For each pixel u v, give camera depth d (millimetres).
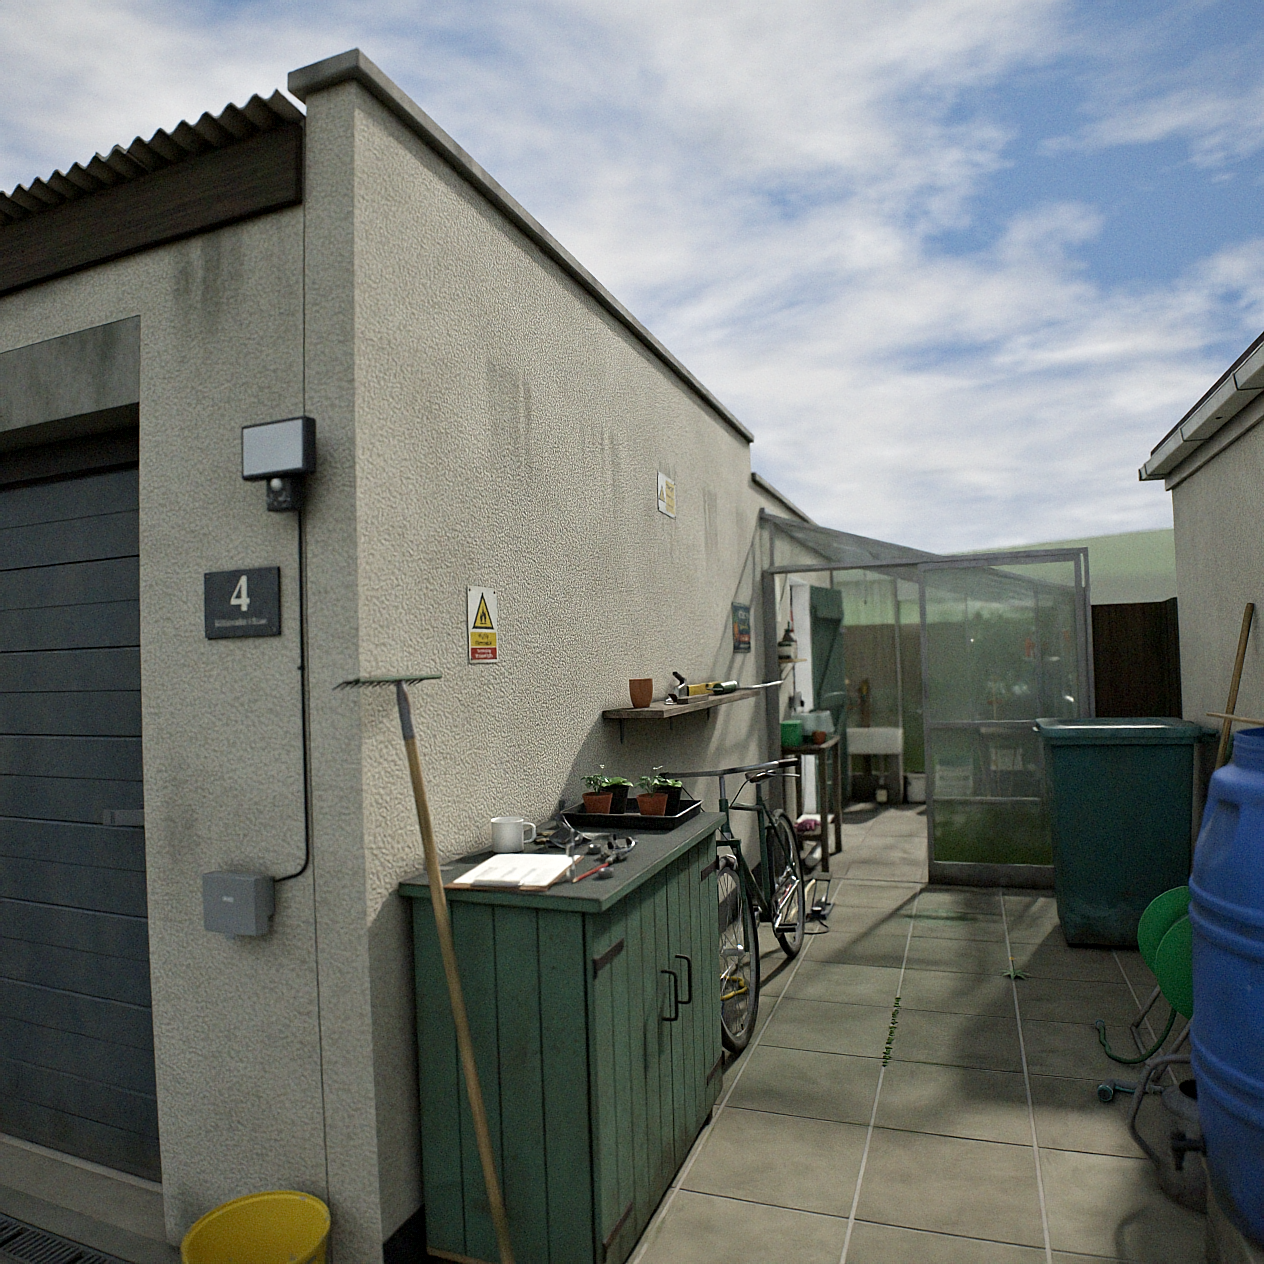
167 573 2057
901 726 8289
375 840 1876
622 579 3309
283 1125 1914
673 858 2200
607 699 3125
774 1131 2527
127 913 2326
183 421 2048
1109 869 3874
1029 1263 1895
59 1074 2426
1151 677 4812
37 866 2462
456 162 2249
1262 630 3151
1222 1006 1586
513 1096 1848
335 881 1867
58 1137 2429
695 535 4240
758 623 5462
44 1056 2450
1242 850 1559
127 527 2344
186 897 2023
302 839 1901
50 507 2461
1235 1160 1557
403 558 2014
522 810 2501
